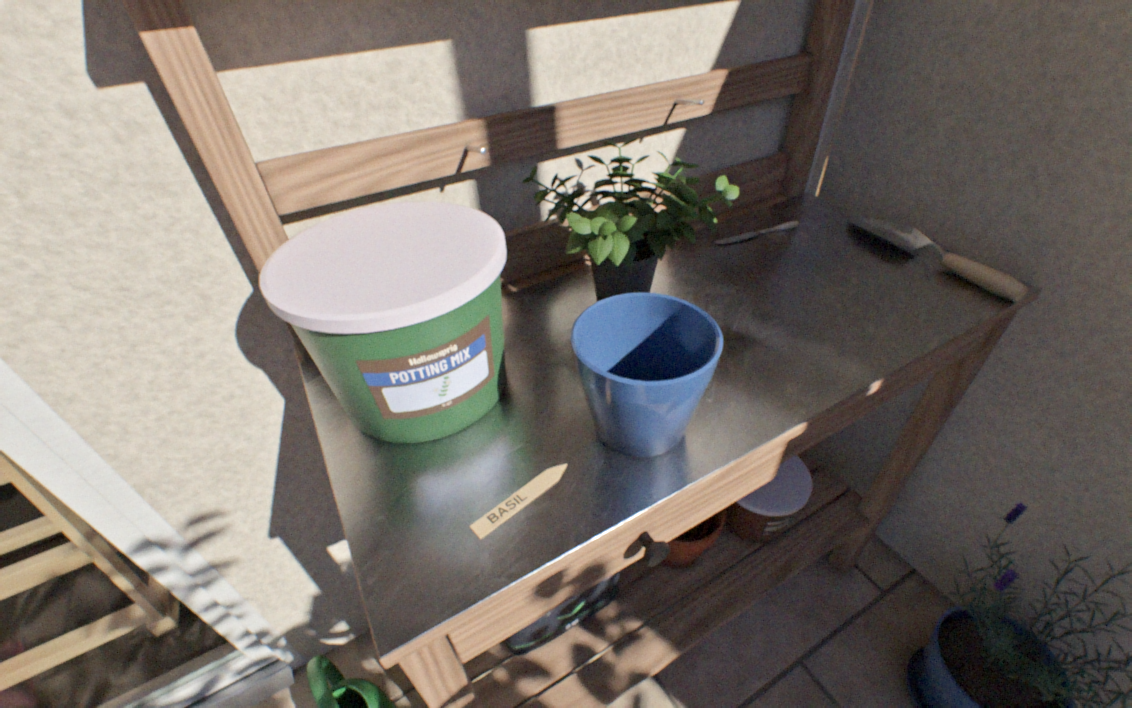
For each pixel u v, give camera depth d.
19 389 0.618
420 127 0.680
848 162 1.092
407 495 0.538
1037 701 0.952
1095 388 0.861
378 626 0.439
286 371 0.777
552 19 0.687
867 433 1.304
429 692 0.517
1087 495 0.928
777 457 0.645
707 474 0.544
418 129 0.658
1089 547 0.955
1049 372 0.911
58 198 0.541
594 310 0.553
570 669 0.965
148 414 0.711
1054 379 0.908
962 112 0.884
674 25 0.780
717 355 0.484
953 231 0.964
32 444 0.693
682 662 1.183
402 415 0.552
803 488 1.062
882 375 0.646
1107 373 0.840
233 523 0.884
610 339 0.587
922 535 1.269
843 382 0.640
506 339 0.731
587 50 0.734
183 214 0.603
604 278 0.729
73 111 0.510
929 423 0.958
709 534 1.054
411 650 0.434
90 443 0.694
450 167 0.690
